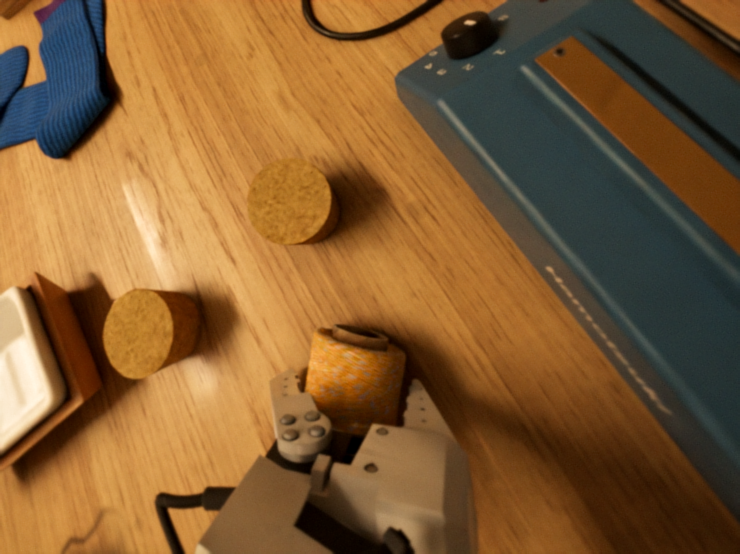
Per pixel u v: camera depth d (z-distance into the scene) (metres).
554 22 0.180
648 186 0.140
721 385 0.131
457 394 0.210
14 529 0.282
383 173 0.254
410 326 0.226
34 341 0.258
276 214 0.232
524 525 0.188
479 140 0.177
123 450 0.268
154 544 0.245
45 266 0.335
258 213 0.237
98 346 0.296
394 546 0.105
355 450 0.158
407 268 0.235
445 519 0.113
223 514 0.113
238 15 0.331
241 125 0.302
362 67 0.278
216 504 0.150
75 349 0.276
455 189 0.236
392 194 0.249
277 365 0.247
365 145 0.263
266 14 0.320
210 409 0.254
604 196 0.156
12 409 0.279
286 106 0.292
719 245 0.129
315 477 0.137
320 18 0.301
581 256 0.153
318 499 0.131
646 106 0.145
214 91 0.319
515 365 0.205
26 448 0.254
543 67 0.161
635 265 0.147
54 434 0.290
